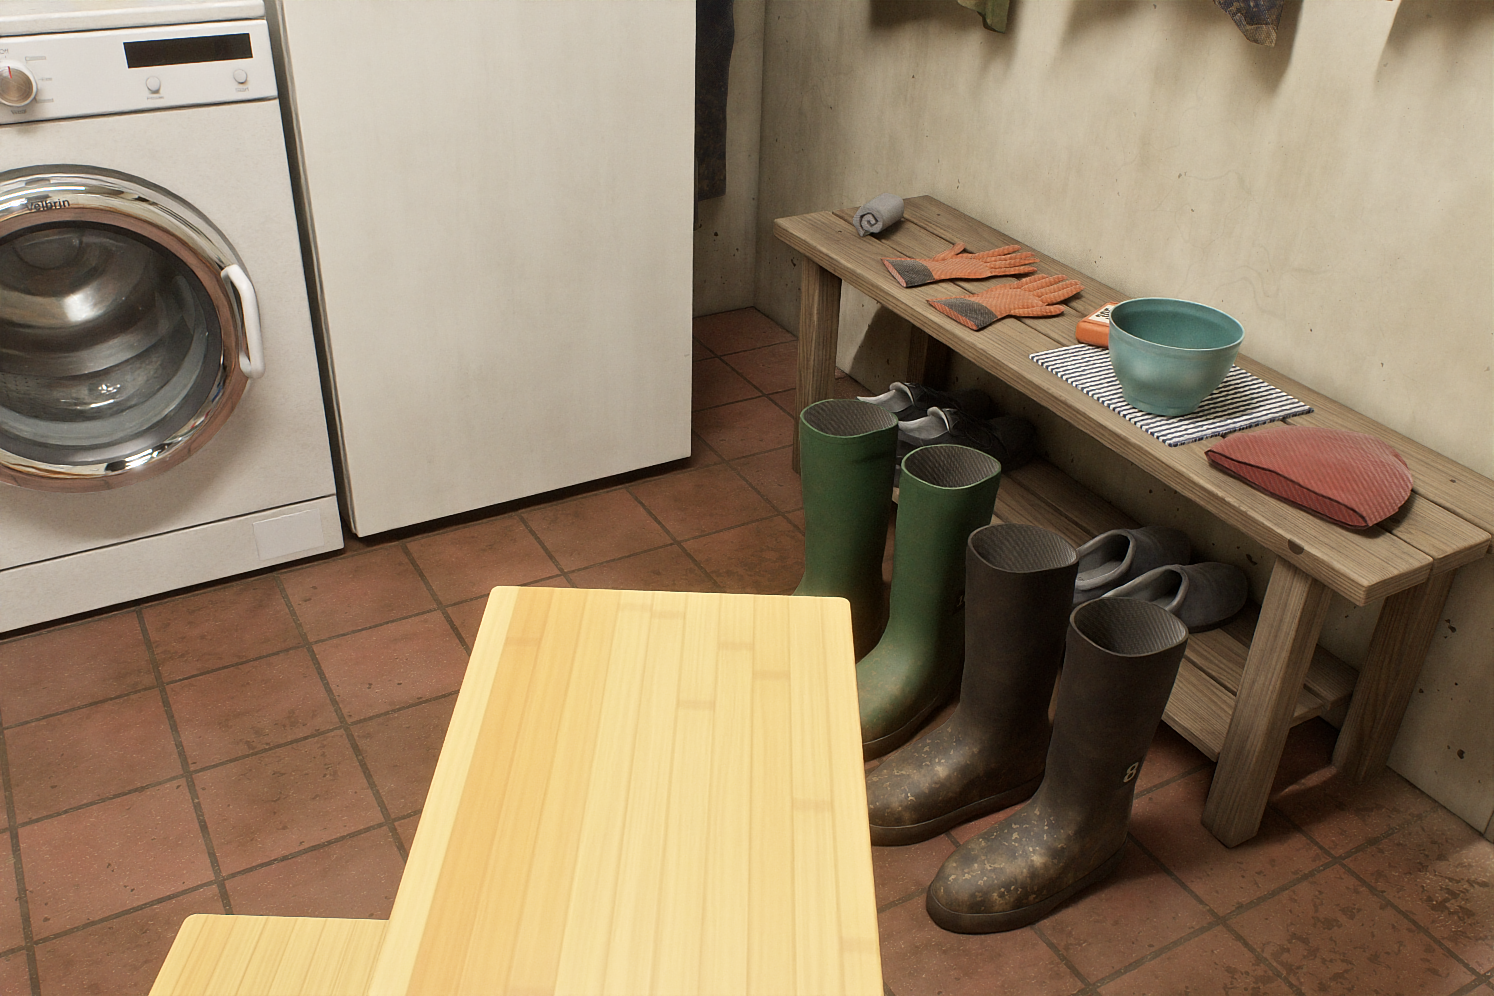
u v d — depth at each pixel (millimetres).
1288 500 1494
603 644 969
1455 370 1575
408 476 2122
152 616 1985
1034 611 1538
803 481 1812
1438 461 1594
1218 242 1839
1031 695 1604
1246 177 1773
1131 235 1978
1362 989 1481
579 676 937
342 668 1896
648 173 2084
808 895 774
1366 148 1609
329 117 1804
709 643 974
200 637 1946
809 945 743
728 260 2965
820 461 1758
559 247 2067
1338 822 1702
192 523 1978
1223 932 1543
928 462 1734
